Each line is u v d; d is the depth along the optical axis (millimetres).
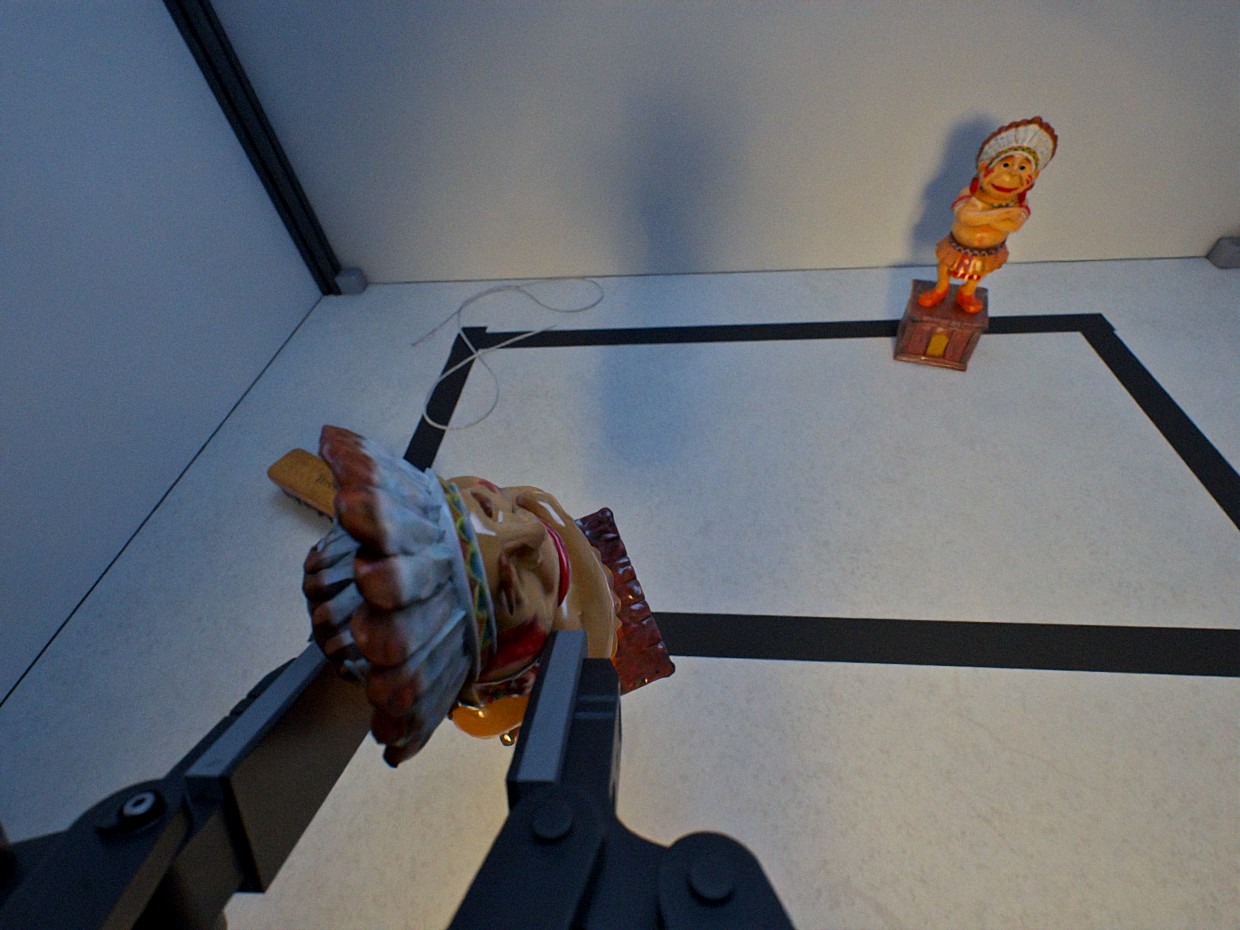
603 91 609
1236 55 546
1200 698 363
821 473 512
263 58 609
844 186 663
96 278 492
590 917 61
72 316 473
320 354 702
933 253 716
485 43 584
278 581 479
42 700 424
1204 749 344
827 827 332
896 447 526
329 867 338
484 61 596
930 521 468
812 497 494
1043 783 338
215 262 617
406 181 697
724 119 620
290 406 637
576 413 592
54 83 459
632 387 613
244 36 595
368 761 377
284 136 668
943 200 667
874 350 623
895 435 536
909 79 580
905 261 727
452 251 764
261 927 321
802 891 313
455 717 120
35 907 59
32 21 443
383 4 566
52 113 457
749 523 481
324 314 765
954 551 448
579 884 59
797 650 404
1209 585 413
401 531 76
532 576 103
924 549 451
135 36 526
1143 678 374
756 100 604
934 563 442
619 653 225
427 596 77
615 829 71
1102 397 548
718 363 629
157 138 548
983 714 366
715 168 659
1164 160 618
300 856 343
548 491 523
